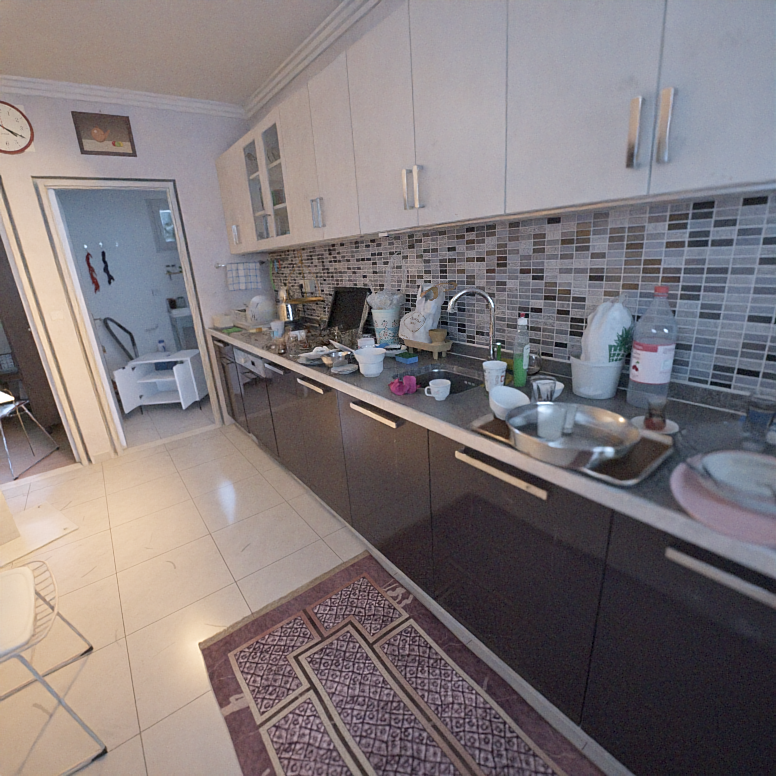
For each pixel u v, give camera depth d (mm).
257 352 2388
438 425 1196
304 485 2550
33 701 1328
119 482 2755
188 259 3245
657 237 1179
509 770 1076
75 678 1405
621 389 1347
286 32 2134
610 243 1289
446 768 1092
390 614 1598
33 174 2497
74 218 4150
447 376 1817
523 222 1517
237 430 3505
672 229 1144
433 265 1954
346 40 2051
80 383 2894
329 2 1901
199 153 3044
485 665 1370
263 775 1100
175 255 4807
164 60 2312
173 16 1903
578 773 1056
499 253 1637
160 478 2777
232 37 2137
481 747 1135
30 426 3925
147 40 2087
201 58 2330
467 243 1756
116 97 2633
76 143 2593
